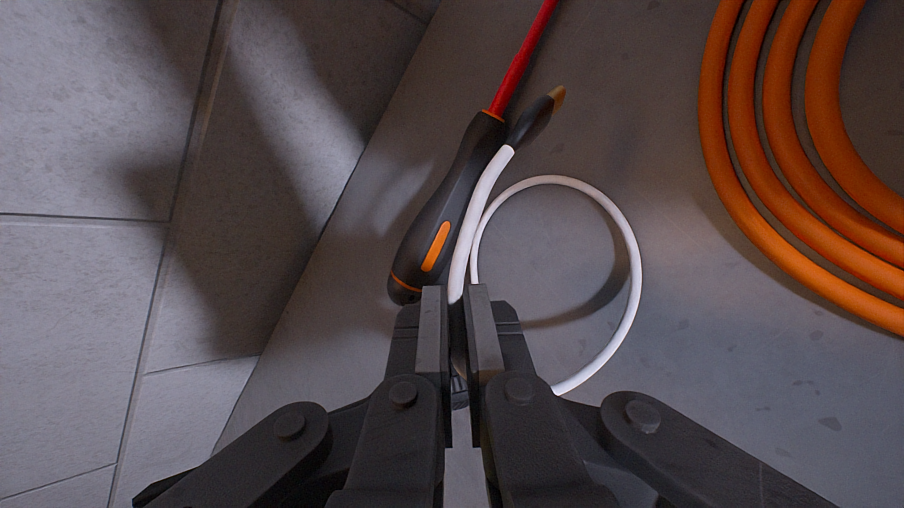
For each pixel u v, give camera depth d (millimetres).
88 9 166
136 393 380
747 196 127
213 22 194
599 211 165
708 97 132
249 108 235
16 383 291
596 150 166
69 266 246
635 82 155
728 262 134
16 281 235
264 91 233
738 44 127
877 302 105
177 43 192
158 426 447
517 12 194
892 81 107
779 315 124
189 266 300
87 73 181
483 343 79
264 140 256
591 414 65
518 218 193
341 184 323
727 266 134
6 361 272
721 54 130
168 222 262
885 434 108
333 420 67
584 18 170
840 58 99
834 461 115
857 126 112
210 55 204
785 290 123
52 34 165
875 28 109
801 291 120
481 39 210
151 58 191
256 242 319
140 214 247
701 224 139
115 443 425
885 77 108
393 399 63
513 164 195
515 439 56
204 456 581
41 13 159
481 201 96
